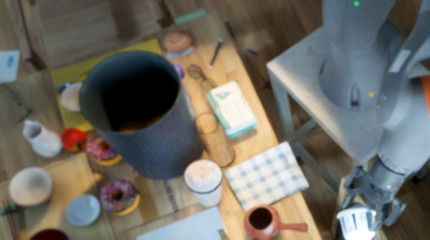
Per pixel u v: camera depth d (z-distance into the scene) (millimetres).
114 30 2075
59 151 1715
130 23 2086
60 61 2030
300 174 1702
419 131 1063
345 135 1752
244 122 1697
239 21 2748
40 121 1748
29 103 1768
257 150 1721
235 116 1700
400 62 1063
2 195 1662
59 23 2084
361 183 1904
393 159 1125
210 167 1530
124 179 1635
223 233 1629
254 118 1708
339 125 1763
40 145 1656
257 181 1681
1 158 1706
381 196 1207
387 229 2406
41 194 1651
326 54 1848
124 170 1696
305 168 2496
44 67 1951
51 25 2080
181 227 1637
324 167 2498
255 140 1732
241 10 2770
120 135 1383
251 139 1733
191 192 1669
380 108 1079
